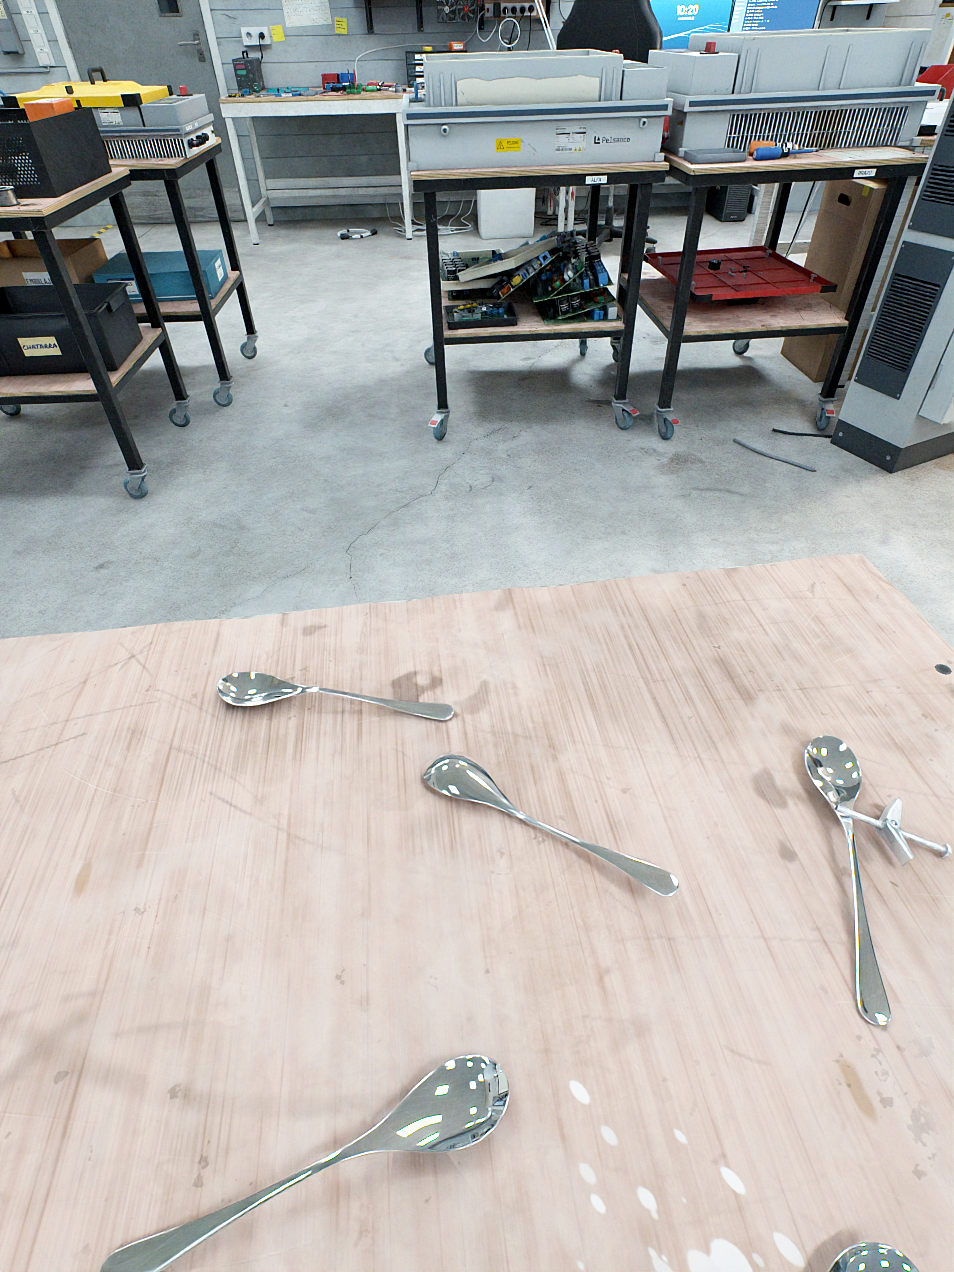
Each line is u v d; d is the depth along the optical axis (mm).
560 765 363
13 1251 225
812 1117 246
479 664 422
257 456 2383
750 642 432
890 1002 274
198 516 2097
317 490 2201
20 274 2450
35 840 337
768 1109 248
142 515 2108
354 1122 248
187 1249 220
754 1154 239
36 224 1640
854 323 2223
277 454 2391
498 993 279
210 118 2421
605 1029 269
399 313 3525
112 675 421
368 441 2452
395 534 2002
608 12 3412
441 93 1837
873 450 2229
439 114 1856
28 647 442
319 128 4883
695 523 2012
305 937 298
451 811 344
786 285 2305
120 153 2198
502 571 1856
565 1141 242
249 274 4128
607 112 1881
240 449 2425
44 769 369
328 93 4326
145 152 2203
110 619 1738
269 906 309
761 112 1977
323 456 2374
